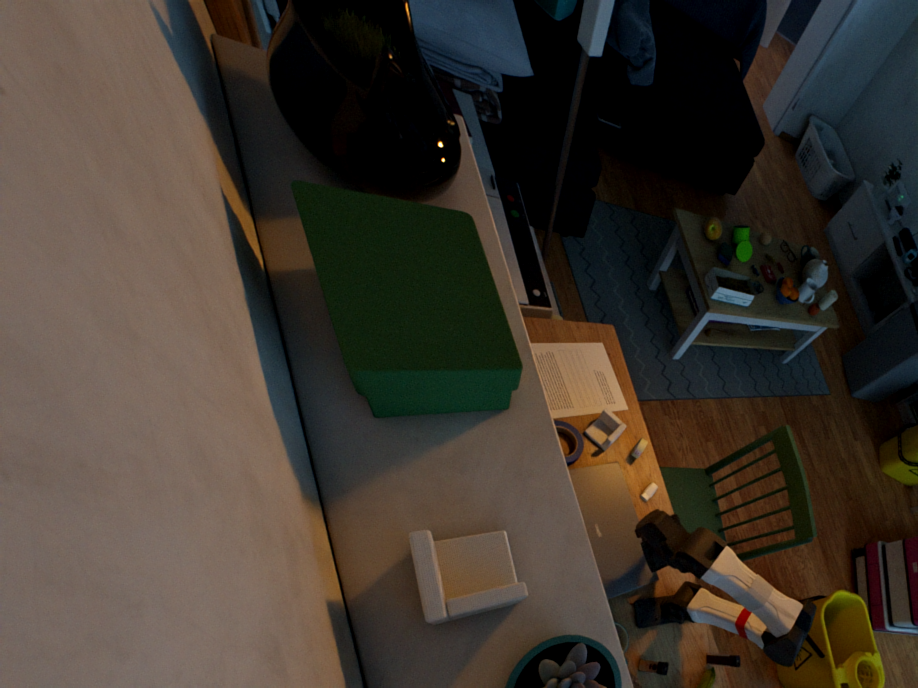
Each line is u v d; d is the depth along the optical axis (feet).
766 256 7.068
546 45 5.677
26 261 0.329
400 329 0.993
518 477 1.304
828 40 9.702
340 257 0.963
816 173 11.301
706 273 6.143
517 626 1.194
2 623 0.243
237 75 1.170
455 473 1.209
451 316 1.066
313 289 1.136
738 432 7.683
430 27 3.790
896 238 10.234
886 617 7.362
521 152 5.157
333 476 1.055
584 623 1.297
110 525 0.344
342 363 1.128
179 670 0.381
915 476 9.883
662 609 3.269
